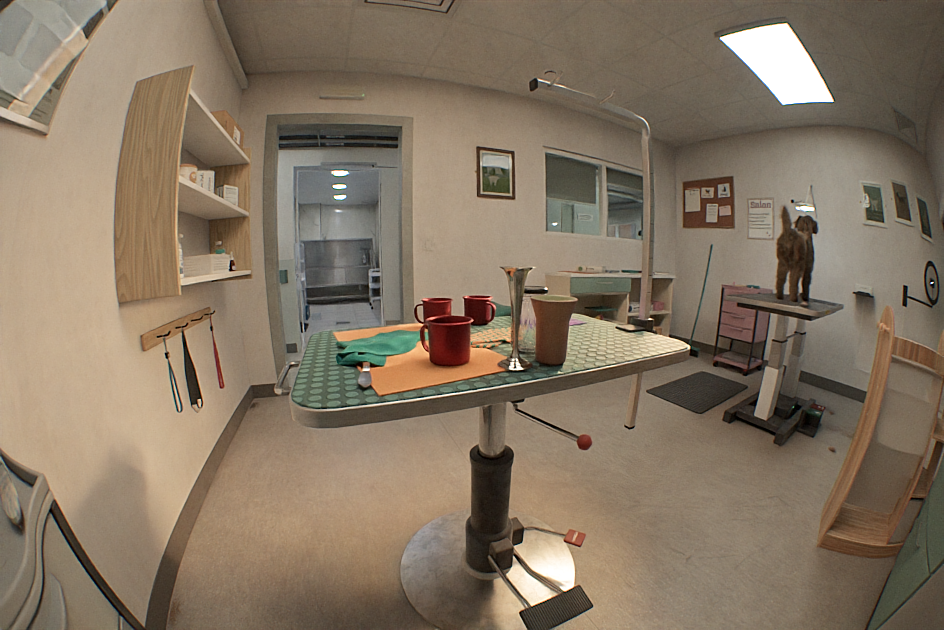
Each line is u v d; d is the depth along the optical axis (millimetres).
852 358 1740
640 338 812
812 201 1979
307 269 7090
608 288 2853
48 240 342
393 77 2189
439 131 2417
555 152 2861
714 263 3185
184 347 1146
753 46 1108
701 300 3235
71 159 364
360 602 809
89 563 125
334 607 775
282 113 1961
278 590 794
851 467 652
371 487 1399
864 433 618
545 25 1550
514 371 586
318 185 5780
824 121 1507
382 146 3396
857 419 1399
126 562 462
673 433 1769
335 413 436
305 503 1246
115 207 657
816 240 2023
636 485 1351
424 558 991
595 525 1139
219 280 1618
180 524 870
